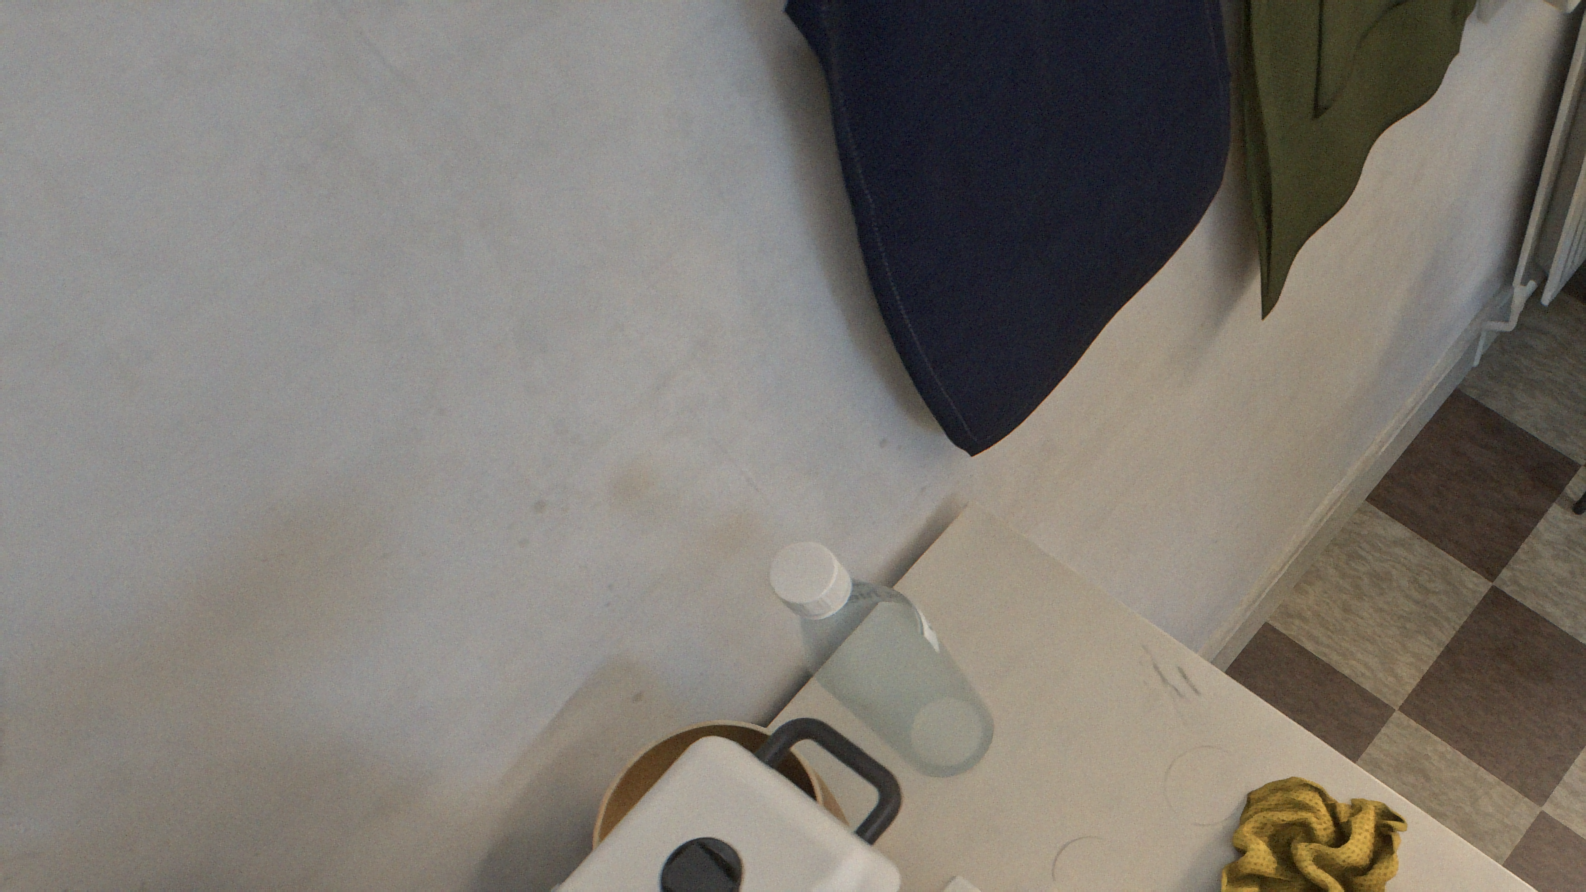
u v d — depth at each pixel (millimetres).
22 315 408
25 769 494
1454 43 1130
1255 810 832
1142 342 1039
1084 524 1160
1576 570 1891
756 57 568
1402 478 1934
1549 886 1756
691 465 685
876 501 854
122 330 432
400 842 675
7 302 402
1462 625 1866
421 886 709
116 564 475
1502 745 1813
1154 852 841
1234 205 1029
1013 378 815
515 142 501
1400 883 836
